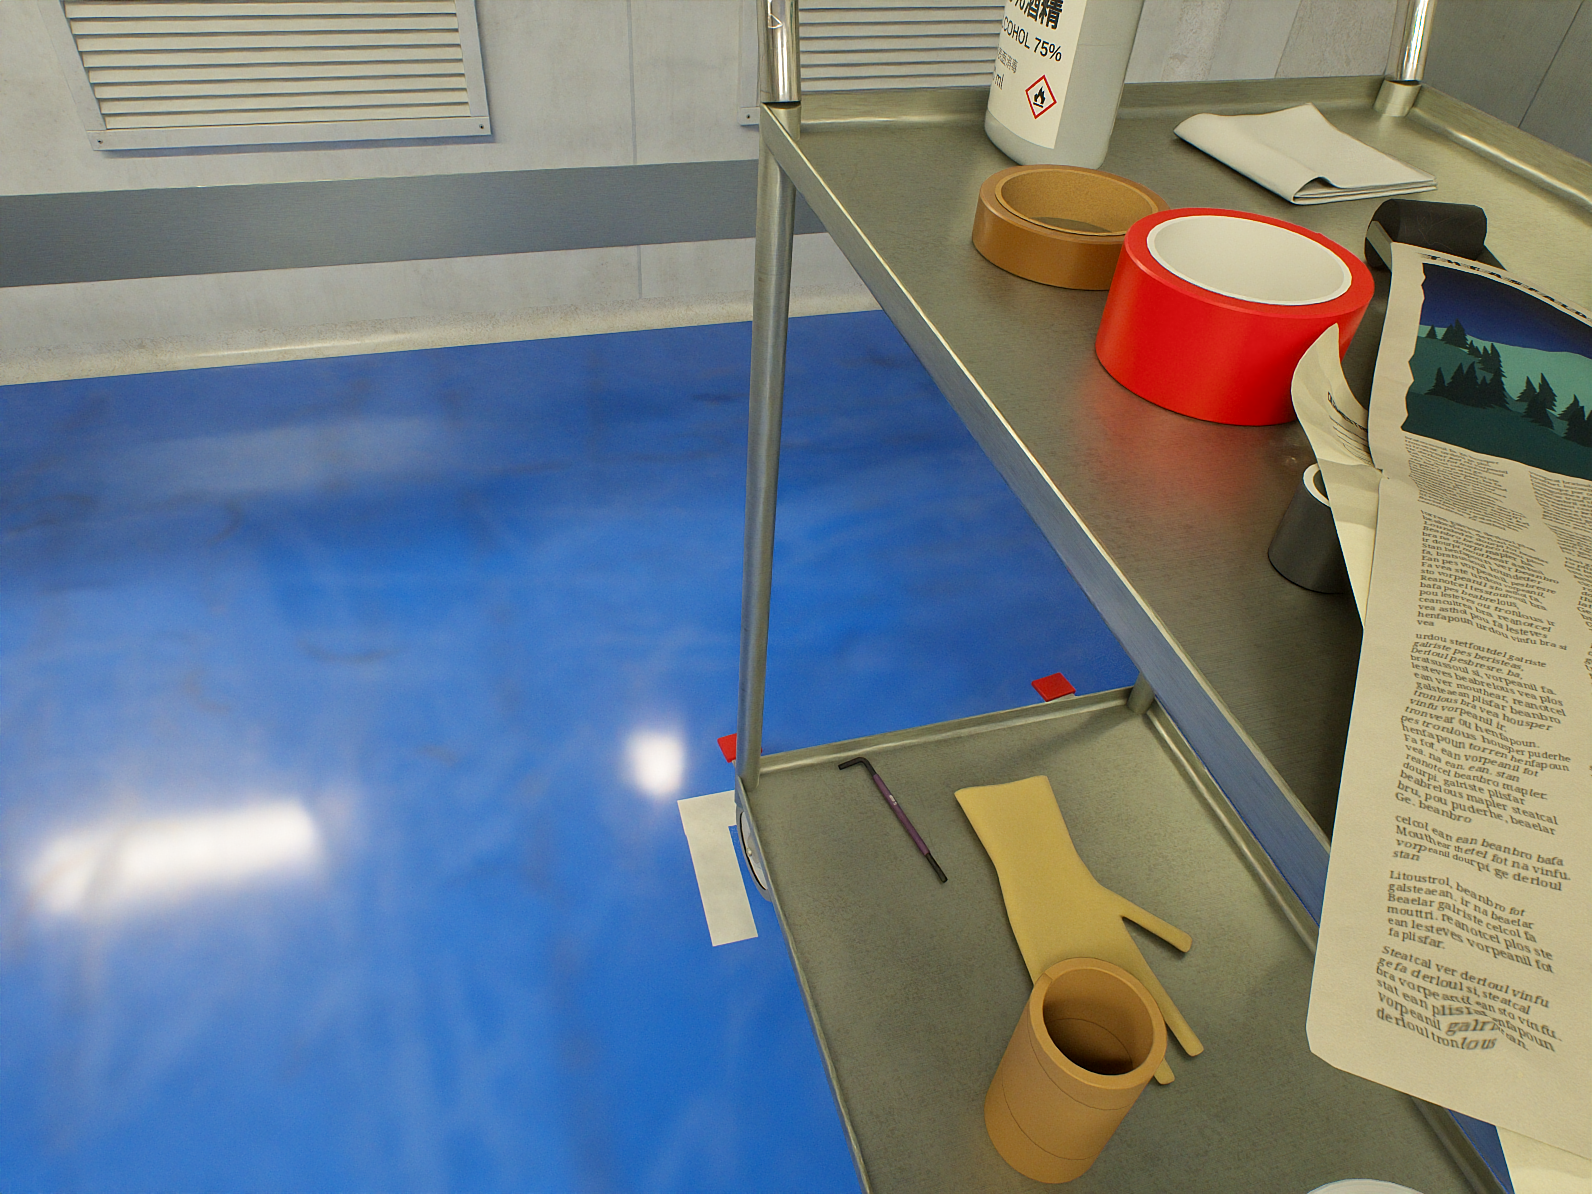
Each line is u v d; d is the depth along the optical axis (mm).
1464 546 327
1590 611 305
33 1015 1044
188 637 1424
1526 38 1394
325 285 1901
